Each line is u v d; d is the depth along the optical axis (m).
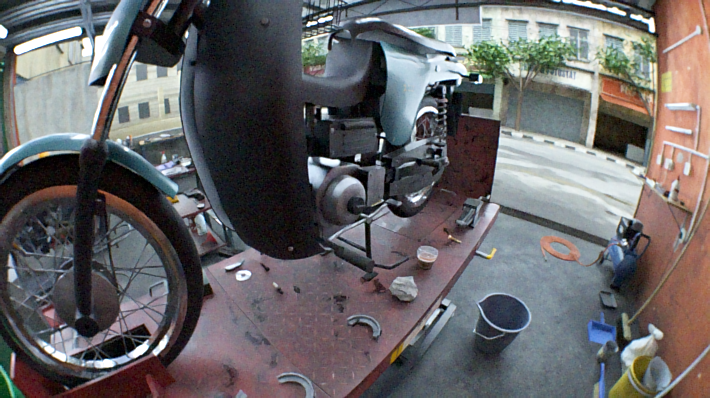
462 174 1.502
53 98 2.185
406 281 0.735
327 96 0.561
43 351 0.205
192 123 0.589
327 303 0.739
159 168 1.814
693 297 0.413
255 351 0.563
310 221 0.464
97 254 1.887
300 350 0.578
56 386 0.233
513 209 3.043
